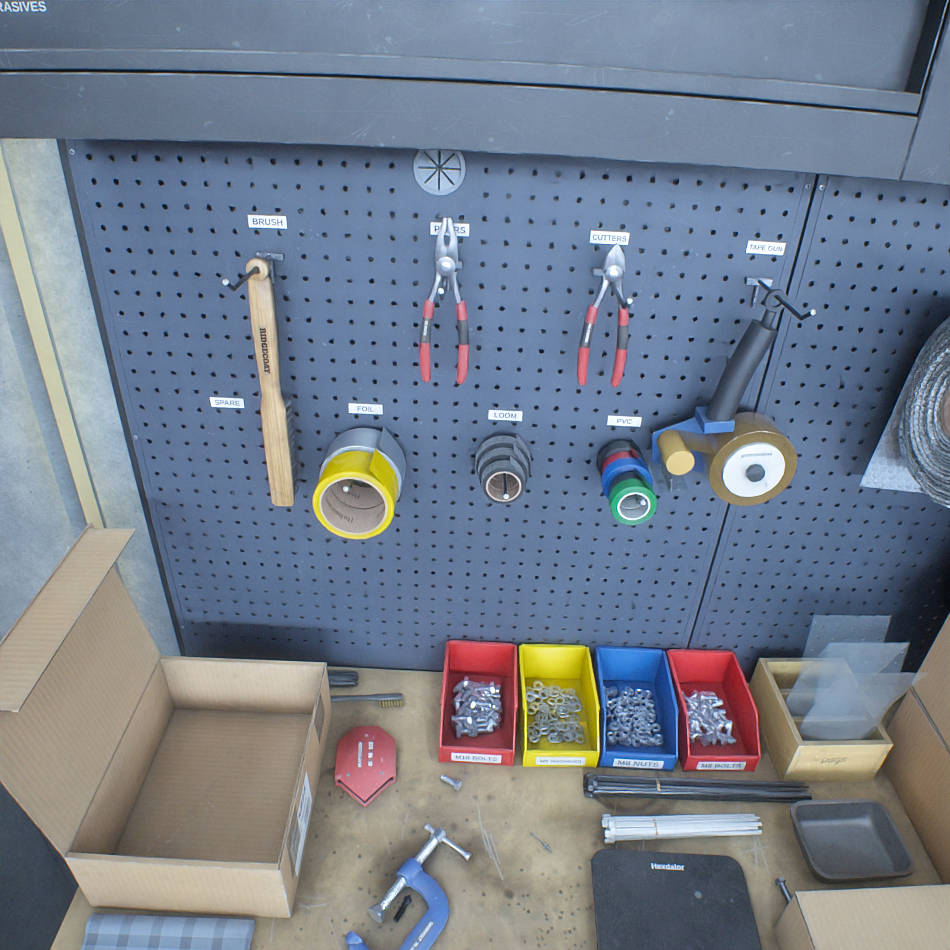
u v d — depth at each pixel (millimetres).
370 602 1063
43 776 724
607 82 482
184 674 1003
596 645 1105
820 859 890
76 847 762
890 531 980
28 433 950
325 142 506
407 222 767
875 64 490
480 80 484
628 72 478
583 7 477
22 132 502
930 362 752
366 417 896
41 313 874
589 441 910
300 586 1049
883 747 950
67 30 486
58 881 1393
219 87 486
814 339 831
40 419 941
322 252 786
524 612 1070
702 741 1031
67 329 869
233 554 1019
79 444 977
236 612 1120
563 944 796
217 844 872
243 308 821
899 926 736
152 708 963
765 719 1047
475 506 967
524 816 932
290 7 479
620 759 985
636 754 979
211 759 975
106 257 790
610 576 1030
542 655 1103
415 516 1014
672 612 1066
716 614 1067
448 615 1075
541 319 824
